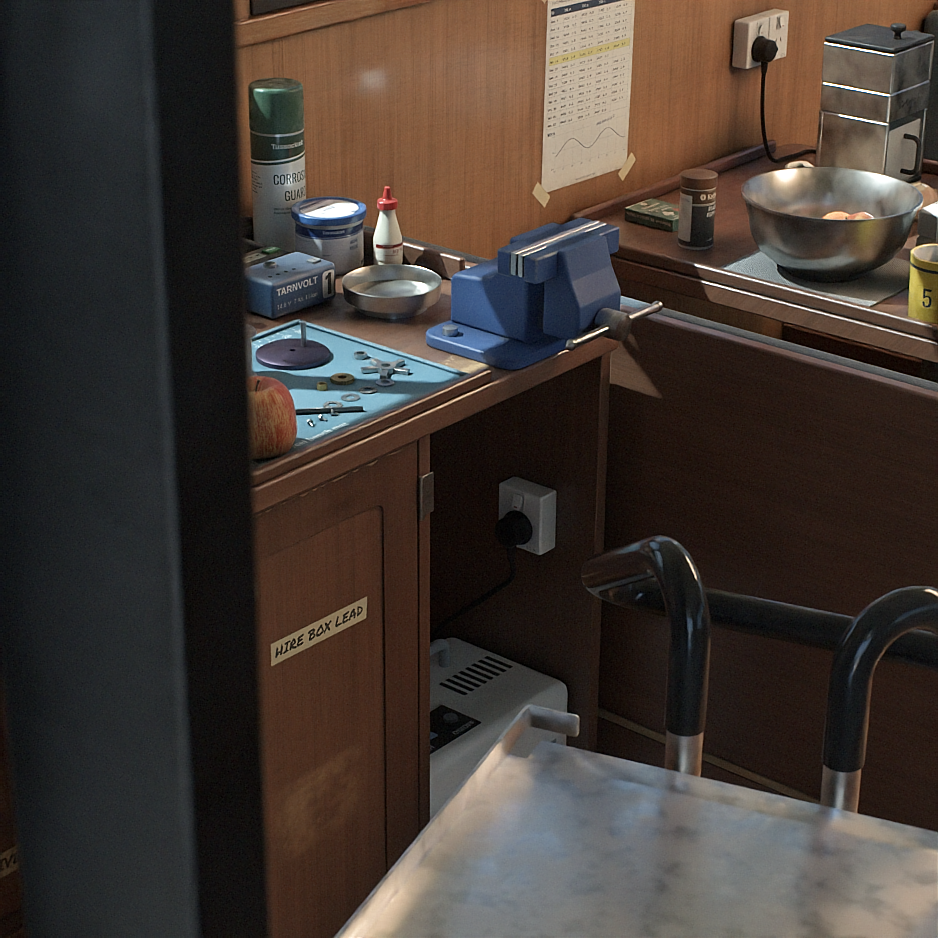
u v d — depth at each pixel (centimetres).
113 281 48.0
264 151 254.7
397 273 248.2
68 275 49.0
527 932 133.9
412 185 293.1
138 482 49.7
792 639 165.3
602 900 137.0
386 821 232.2
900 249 295.2
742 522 242.2
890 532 229.7
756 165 349.3
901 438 225.1
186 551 50.0
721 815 146.0
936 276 278.5
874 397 225.7
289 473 203.0
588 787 149.0
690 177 306.4
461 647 265.5
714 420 240.2
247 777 54.0
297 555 209.0
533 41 304.9
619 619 258.9
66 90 47.0
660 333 241.3
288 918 223.6
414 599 225.2
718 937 133.6
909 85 329.2
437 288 241.1
